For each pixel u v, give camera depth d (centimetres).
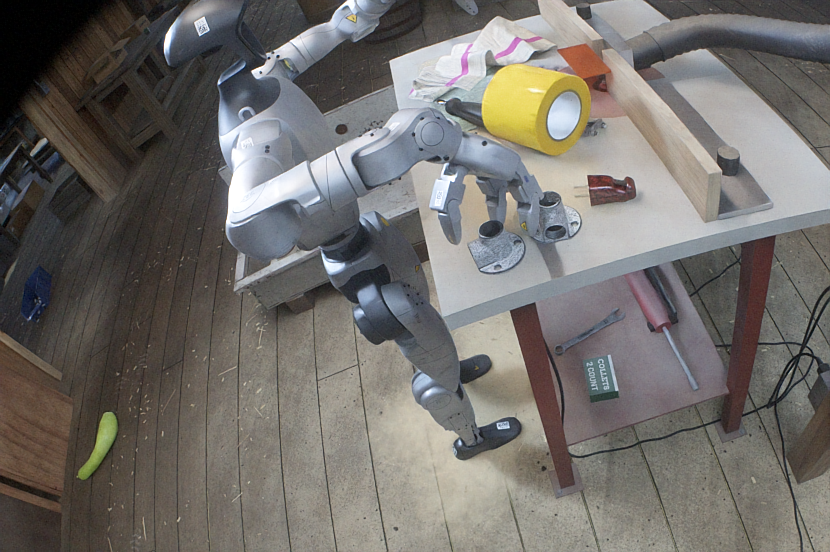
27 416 179.9
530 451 155.4
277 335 192.4
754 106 72.2
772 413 145.8
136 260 244.3
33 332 258.6
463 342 172.8
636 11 90.4
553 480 150.5
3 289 317.4
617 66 67.7
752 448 143.4
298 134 61.2
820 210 62.3
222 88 54.7
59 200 299.7
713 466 143.9
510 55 86.9
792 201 63.5
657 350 135.6
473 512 152.0
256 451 174.2
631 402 131.8
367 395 172.9
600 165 71.4
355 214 81.8
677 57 80.5
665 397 130.6
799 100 193.5
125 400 201.7
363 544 154.6
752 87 201.0
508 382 164.2
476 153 52.0
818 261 160.8
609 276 67.0
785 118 189.8
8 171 311.7
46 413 192.7
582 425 132.0
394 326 95.6
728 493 140.4
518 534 147.4
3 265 333.1
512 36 84.4
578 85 65.7
